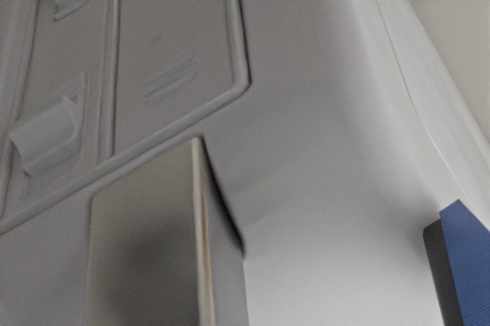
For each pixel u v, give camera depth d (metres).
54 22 0.125
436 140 0.110
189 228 0.083
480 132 0.183
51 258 0.093
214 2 0.109
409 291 0.089
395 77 0.102
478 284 0.076
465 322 0.073
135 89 0.105
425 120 0.109
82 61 0.114
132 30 0.114
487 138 0.199
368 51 0.093
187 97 0.098
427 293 0.090
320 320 0.090
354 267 0.088
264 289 0.089
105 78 0.109
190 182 0.088
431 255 0.084
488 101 0.194
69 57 0.116
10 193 0.102
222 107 0.094
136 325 0.078
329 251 0.087
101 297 0.083
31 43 0.125
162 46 0.108
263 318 0.090
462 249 0.080
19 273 0.093
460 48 0.186
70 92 0.108
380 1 0.126
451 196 0.098
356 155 0.086
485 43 0.186
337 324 0.090
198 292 0.077
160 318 0.077
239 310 0.081
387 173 0.086
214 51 0.102
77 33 0.120
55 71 0.116
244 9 0.104
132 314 0.079
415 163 0.087
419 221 0.087
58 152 0.102
